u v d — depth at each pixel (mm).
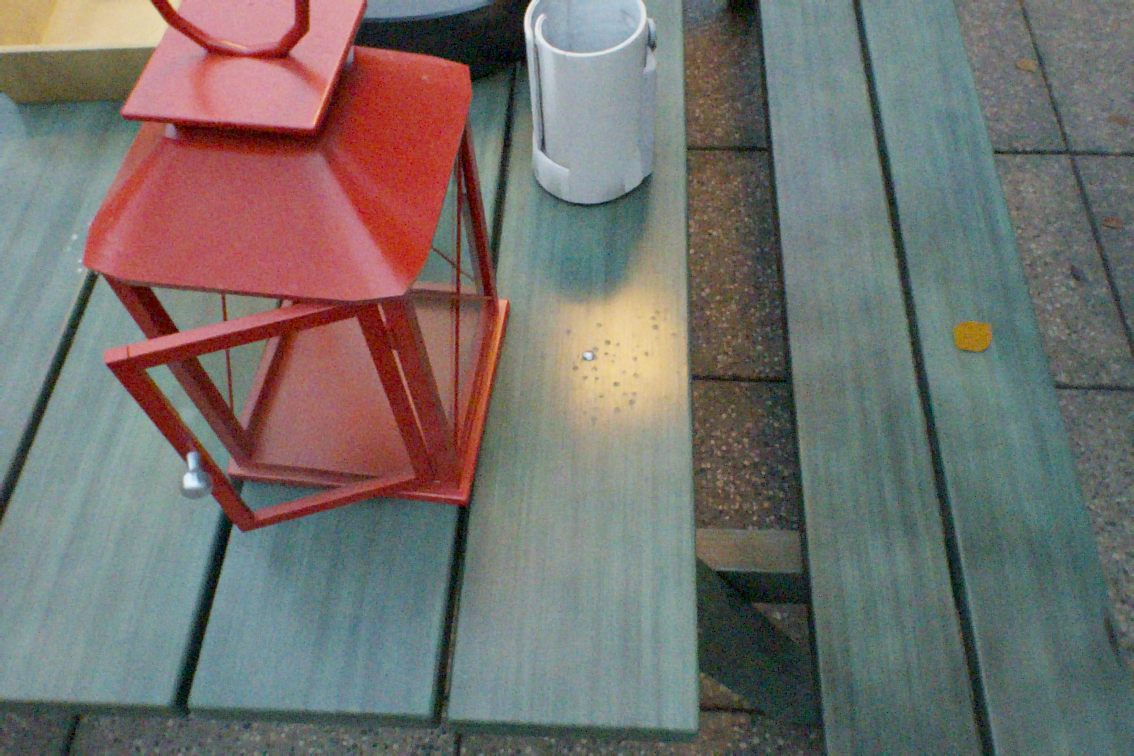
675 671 529
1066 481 911
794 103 1196
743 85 1862
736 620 918
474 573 562
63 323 669
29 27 810
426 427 516
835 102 1195
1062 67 1867
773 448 1435
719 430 1454
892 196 1120
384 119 431
